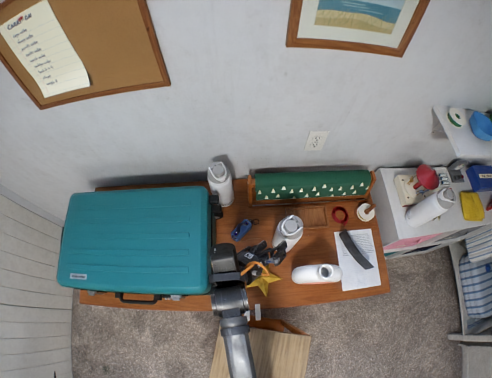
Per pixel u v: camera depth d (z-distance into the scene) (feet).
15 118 1.899
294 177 2.928
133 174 3.238
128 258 2.258
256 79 1.919
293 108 2.258
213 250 1.699
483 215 2.839
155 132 2.462
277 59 1.736
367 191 3.138
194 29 1.457
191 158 2.978
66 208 4.267
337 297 2.750
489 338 3.030
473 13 1.089
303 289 2.806
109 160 2.865
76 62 1.496
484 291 3.707
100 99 1.935
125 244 2.318
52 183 3.281
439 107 2.092
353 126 2.517
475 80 1.717
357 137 2.706
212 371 2.333
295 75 1.886
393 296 4.932
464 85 1.809
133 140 2.548
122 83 1.778
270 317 4.860
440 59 1.589
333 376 4.258
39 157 2.607
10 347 2.617
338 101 2.168
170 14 1.329
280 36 1.546
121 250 2.283
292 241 2.405
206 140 2.663
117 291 2.171
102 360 4.343
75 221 2.408
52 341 3.809
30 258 3.735
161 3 1.245
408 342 4.439
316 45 1.557
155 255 2.270
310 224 3.128
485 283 3.778
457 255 4.651
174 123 2.361
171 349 4.552
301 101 2.171
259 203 3.217
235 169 3.290
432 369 4.063
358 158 3.147
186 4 1.278
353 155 3.073
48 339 3.707
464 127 1.990
